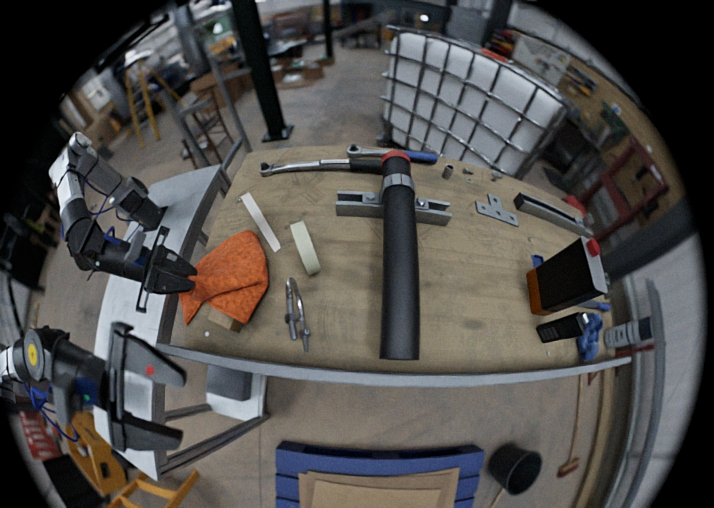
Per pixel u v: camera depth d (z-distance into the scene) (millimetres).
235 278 345
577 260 252
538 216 462
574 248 257
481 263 427
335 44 3515
